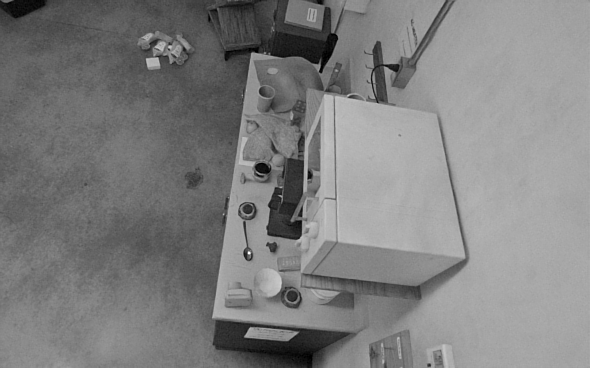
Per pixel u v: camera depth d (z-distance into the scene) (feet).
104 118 9.647
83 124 9.446
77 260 7.788
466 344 3.030
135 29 11.452
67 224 8.122
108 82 10.251
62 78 10.041
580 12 2.422
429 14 4.532
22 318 7.088
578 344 2.115
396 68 4.731
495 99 3.117
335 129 3.544
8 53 10.135
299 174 4.960
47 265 7.635
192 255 8.274
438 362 3.209
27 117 9.259
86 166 8.886
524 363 2.454
